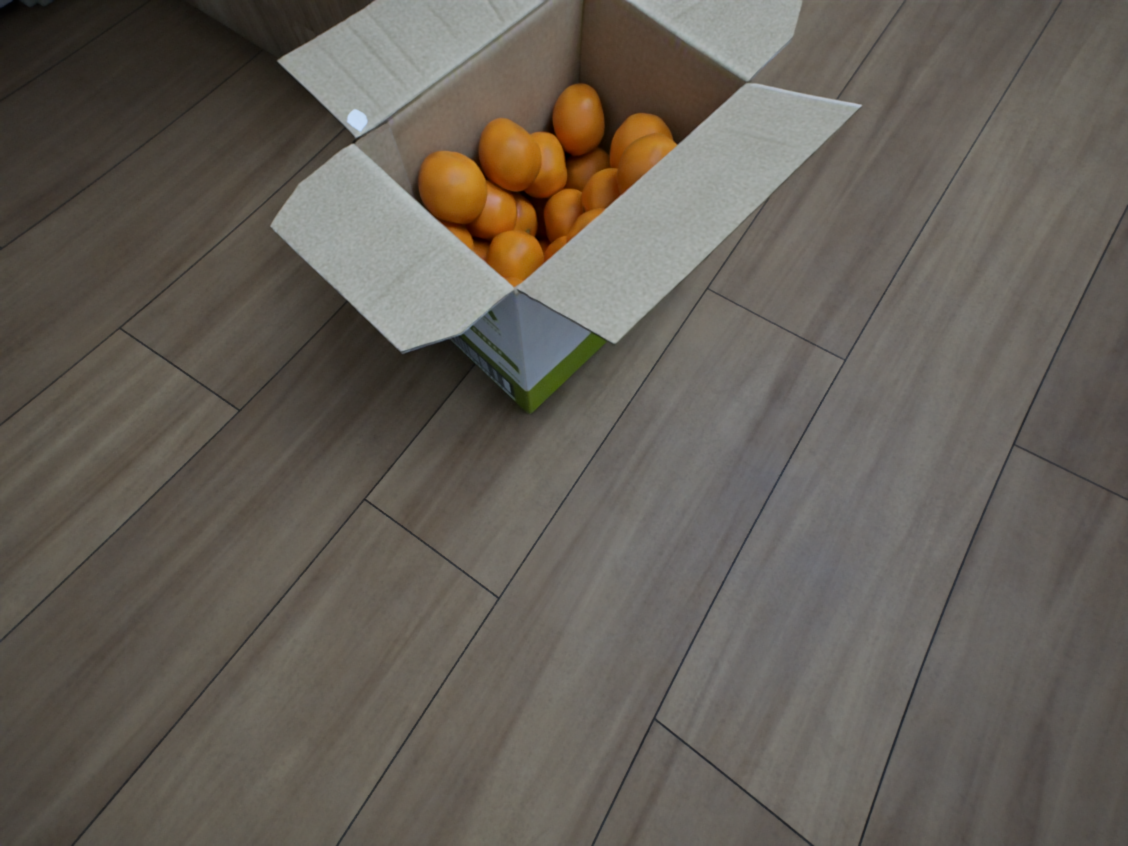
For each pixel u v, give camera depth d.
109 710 0.478
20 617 0.504
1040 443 0.562
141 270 0.632
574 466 0.552
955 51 0.752
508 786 0.456
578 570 0.515
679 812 0.450
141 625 0.500
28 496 0.542
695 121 0.459
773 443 0.561
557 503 0.538
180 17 0.772
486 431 0.565
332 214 0.362
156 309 0.615
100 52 0.746
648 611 0.502
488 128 0.453
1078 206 0.663
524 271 0.479
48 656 0.493
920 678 0.486
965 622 0.502
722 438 0.563
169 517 0.534
